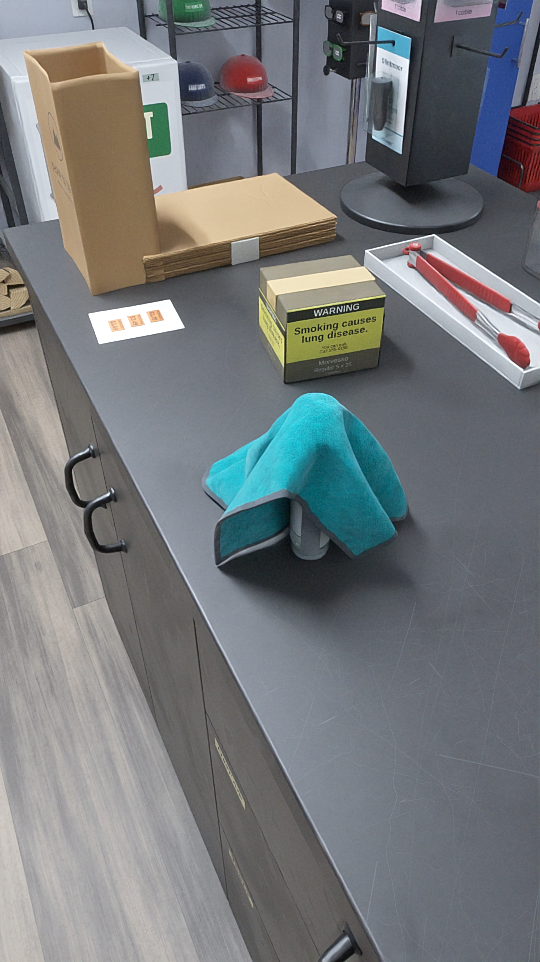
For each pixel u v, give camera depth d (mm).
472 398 749
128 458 681
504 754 470
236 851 888
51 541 1881
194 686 783
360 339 757
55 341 869
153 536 644
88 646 1647
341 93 3054
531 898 408
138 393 756
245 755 631
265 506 567
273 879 698
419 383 768
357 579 575
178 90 2198
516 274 944
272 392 757
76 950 1212
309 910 583
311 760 467
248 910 963
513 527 616
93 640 1659
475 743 475
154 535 637
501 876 416
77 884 1286
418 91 936
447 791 452
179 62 2696
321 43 2887
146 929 1234
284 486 489
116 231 876
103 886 1283
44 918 1247
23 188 2465
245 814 733
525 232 1036
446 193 1075
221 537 561
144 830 1353
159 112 2212
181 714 972
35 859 1316
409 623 544
